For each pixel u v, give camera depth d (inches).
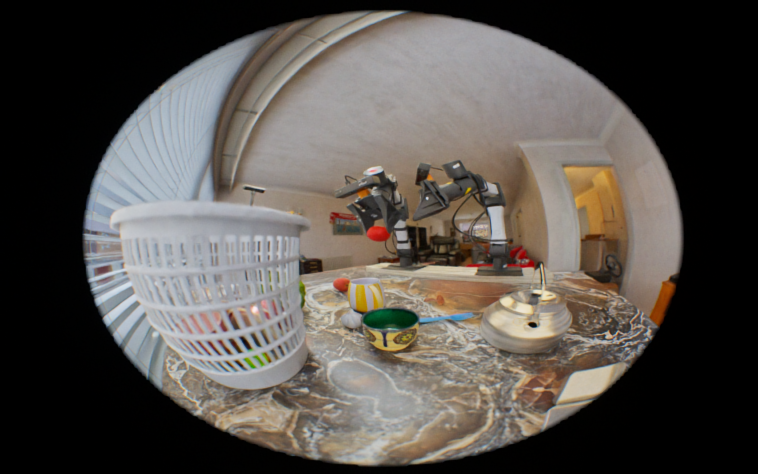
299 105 26.94
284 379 3.92
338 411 2.30
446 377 4.73
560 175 36.13
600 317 3.69
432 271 28.97
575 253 35.15
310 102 26.64
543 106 15.82
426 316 13.26
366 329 8.22
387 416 2.11
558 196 38.76
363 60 11.54
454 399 2.82
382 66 14.22
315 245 122.41
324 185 106.33
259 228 4.52
